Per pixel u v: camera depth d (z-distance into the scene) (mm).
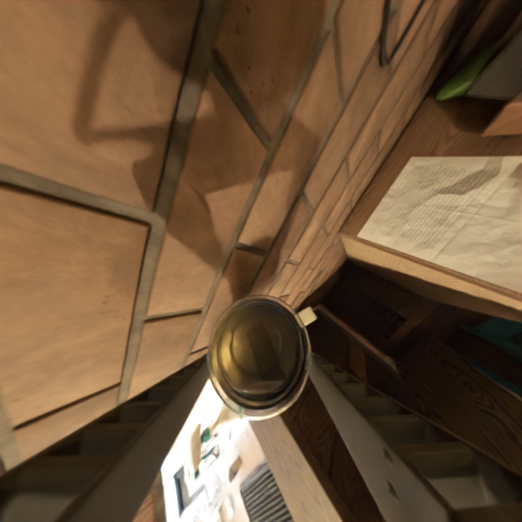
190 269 134
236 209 132
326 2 90
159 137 74
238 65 79
